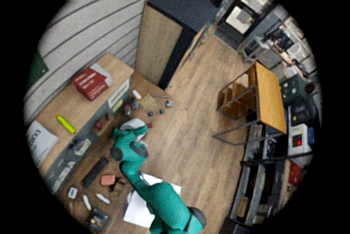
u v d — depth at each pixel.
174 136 2.059
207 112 2.463
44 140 0.433
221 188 1.967
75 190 0.742
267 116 1.503
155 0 0.771
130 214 0.944
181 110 2.291
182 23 0.768
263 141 2.351
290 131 1.681
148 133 1.086
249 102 2.265
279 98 1.768
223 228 1.660
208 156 2.115
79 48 0.542
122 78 0.721
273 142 2.017
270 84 1.823
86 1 0.415
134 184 0.582
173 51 0.961
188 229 0.445
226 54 3.464
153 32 0.926
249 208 1.686
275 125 1.495
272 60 3.605
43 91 0.478
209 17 0.904
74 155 0.689
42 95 0.486
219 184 1.983
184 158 1.973
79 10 0.416
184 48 0.899
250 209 1.533
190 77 2.675
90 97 0.582
